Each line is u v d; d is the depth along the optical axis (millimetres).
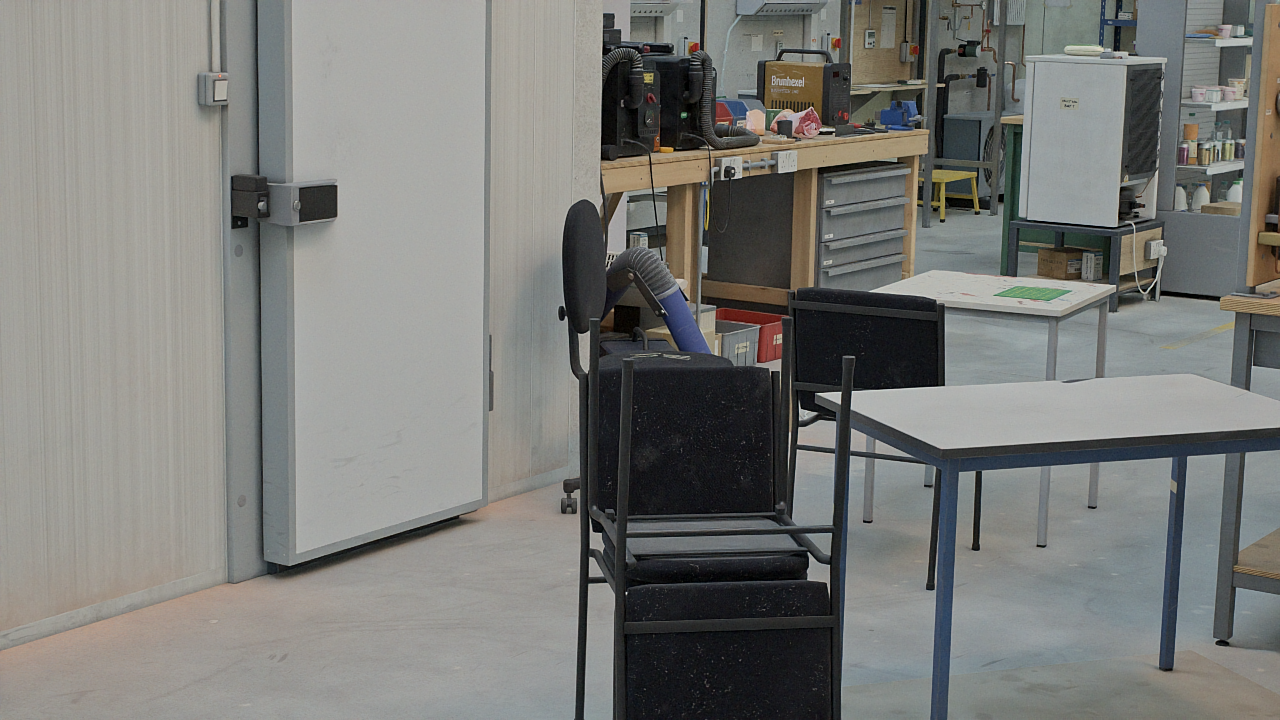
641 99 8361
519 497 6988
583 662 4841
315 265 5903
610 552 4453
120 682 5128
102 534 5573
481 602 5831
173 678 5164
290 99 5746
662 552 4337
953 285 6815
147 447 5666
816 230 9692
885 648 5507
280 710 4960
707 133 8803
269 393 5909
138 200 5540
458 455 6515
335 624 5611
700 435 4786
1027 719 4986
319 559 6172
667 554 4332
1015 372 9366
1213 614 5861
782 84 10366
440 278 6348
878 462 7593
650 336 8444
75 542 5501
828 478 7338
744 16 13653
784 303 9759
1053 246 12046
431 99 6220
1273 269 5523
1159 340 10270
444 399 6429
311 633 5532
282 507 5940
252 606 5752
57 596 5473
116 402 5559
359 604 5790
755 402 4811
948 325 10579
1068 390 5043
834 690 4305
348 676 5205
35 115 5239
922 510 6928
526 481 7048
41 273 5310
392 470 6271
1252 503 7112
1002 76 15280
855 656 5438
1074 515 6905
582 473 4764
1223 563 5546
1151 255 11282
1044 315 6383
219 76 5656
